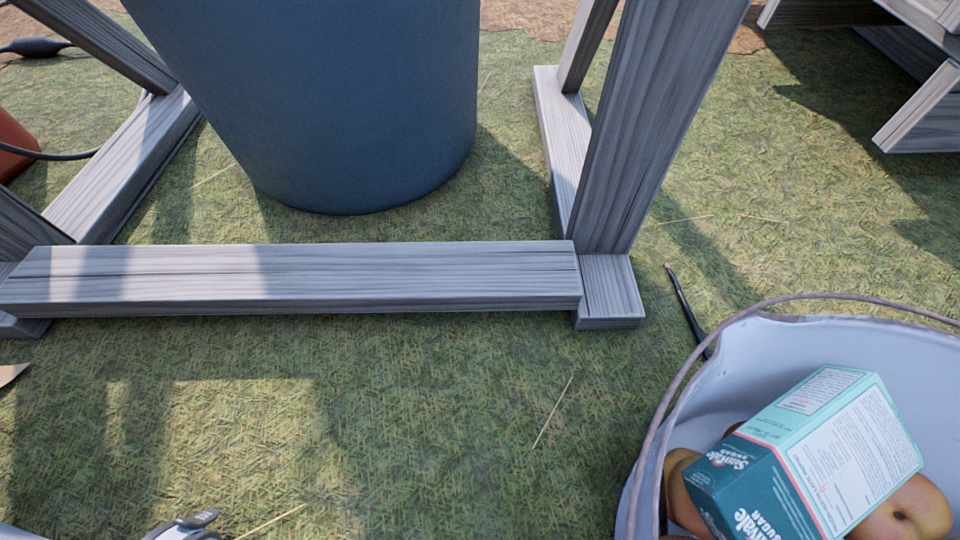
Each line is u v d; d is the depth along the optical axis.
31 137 0.721
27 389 0.484
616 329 0.524
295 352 0.511
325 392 0.480
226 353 0.510
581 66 0.711
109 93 0.867
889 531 0.339
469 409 0.468
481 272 0.489
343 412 0.466
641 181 0.443
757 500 0.288
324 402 0.473
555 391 0.480
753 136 0.779
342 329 0.530
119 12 1.103
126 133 0.719
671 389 0.270
